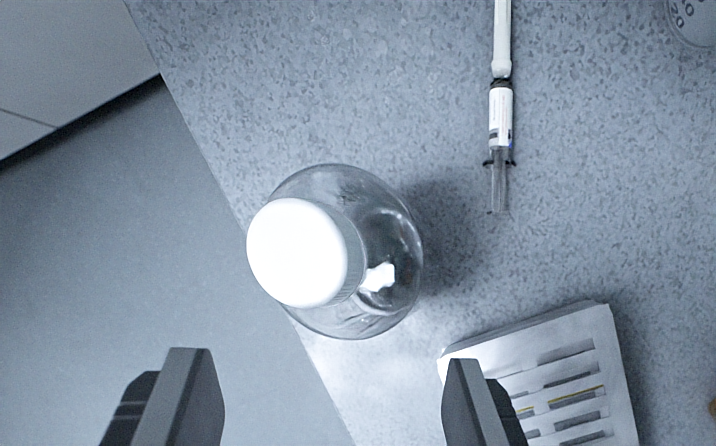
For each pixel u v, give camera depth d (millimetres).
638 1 208
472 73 219
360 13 211
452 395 115
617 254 249
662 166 233
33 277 1127
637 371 273
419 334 266
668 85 220
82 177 1044
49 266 1117
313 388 1226
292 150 232
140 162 1031
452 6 210
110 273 1122
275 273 128
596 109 224
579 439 290
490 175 235
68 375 1220
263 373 1212
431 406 283
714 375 273
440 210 242
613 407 247
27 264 1116
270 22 213
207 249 1099
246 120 227
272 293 131
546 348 235
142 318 1162
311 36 215
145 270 1118
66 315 1161
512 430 105
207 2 210
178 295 1139
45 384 1230
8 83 761
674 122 226
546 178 235
